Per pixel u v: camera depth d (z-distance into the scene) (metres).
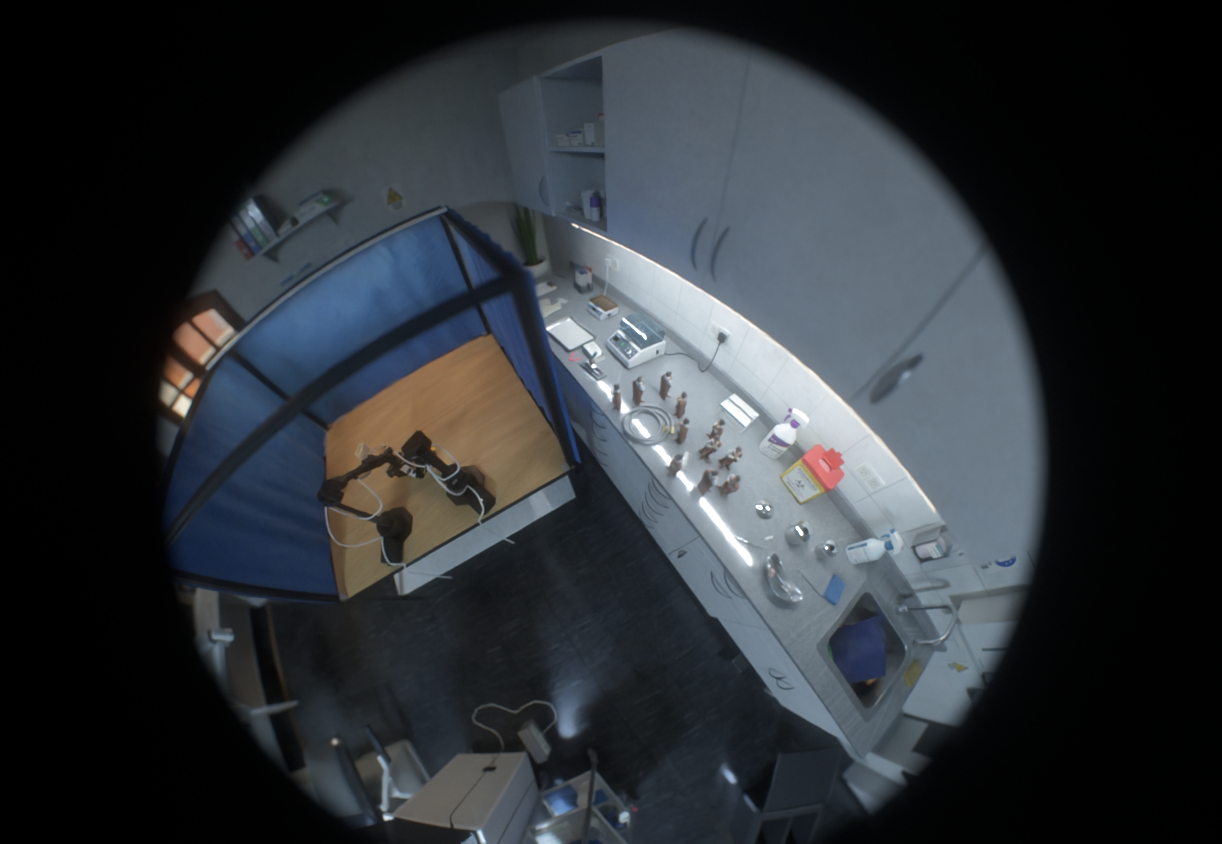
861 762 0.810
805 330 0.486
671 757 1.130
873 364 0.387
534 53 0.599
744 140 0.313
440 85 0.653
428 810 0.555
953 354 0.241
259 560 0.635
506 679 1.387
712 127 0.334
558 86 0.554
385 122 0.681
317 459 1.268
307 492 1.081
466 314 1.575
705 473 0.910
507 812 0.670
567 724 1.258
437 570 1.497
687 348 1.297
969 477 0.275
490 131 1.037
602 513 1.879
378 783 0.776
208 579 0.371
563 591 1.648
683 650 1.447
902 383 0.348
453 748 1.143
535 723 1.250
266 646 1.282
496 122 1.002
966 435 0.263
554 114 0.655
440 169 1.095
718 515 0.941
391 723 1.177
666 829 0.873
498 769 0.931
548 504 1.682
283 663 1.245
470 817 0.557
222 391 0.648
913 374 0.322
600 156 0.893
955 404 0.267
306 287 0.839
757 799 0.860
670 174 0.497
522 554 1.762
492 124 1.003
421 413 1.450
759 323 0.584
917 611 0.655
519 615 1.579
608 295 1.594
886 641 0.716
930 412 0.317
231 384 0.710
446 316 0.435
